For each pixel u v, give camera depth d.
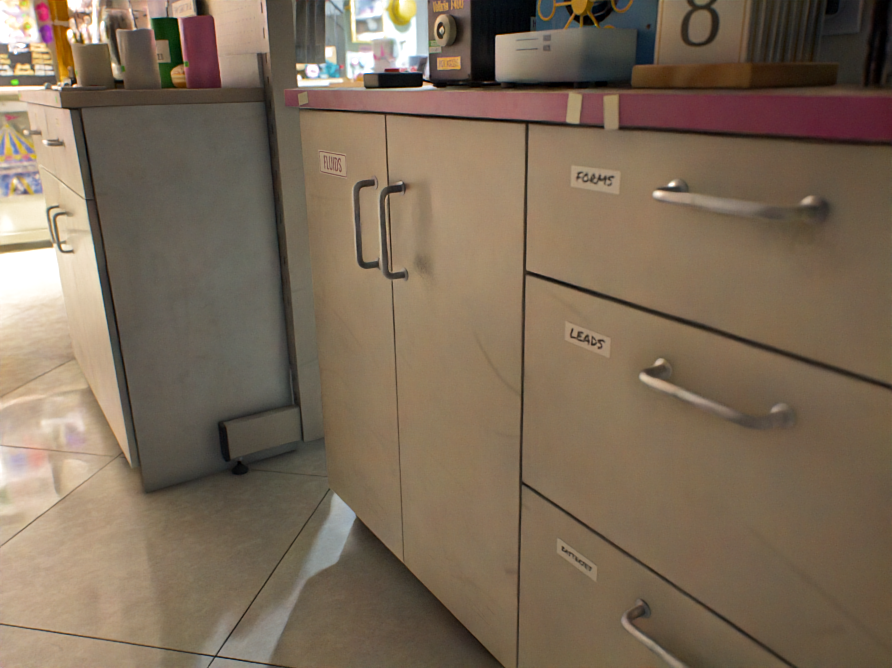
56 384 2.388
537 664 1.010
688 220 0.657
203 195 1.640
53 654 1.258
